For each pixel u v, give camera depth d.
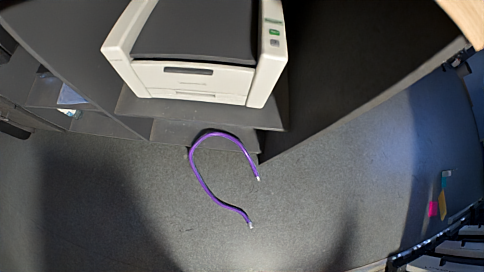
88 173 0.733
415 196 0.885
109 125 0.719
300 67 0.424
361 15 0.183
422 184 0.919
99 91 0.357
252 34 0.333
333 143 0.918
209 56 0.308
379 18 0.150
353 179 0.873
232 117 0.469
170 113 0.454
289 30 0.521
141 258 0.658
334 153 0.903
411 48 0.112
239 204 0.785
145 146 0.811
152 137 0.728
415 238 0.795
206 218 0.753
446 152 1.055
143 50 0.299
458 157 1.080
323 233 0.778
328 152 0.900
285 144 0.498
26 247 0.499
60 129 0.635
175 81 0.368
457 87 1.520
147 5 0.307
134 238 0.682
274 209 0.793
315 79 0.340
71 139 0.765
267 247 0.739
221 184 0.803
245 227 0.758
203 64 0.318
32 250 0.510
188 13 0.338
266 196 0.807
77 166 0.733
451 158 1.050
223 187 0.800
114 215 0.699
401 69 0.130
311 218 0.795
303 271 0.713
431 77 1.341
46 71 0.387
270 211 0.789
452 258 0.378
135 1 0.295
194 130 0.756
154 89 0.404
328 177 0.862
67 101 0.404
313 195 0.829
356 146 0.931
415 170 0.943
